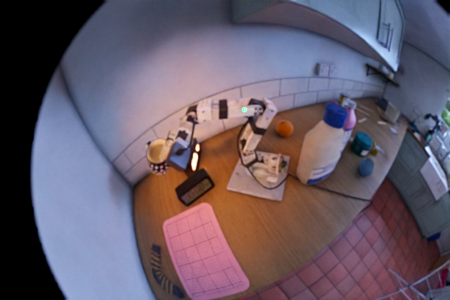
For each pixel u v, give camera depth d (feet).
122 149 0.942
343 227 1.191
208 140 1.894
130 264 0.552
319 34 1.204
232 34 0.863
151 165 0.814
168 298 0.593
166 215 1.210
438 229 1.641
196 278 0.850
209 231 1.159
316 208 1.325
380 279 2.425
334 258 3.349
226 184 1.476
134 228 1.037
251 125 1.024
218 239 1.122
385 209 4.143
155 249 0.914
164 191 1.388
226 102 0.809
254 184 1.444
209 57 1.005
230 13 0.550
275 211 1.314
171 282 0.736
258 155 1.339
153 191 1.374
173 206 1.286
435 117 1.214
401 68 1.885
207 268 0.937
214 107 0.745
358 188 1.446
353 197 1.365
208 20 0.528
